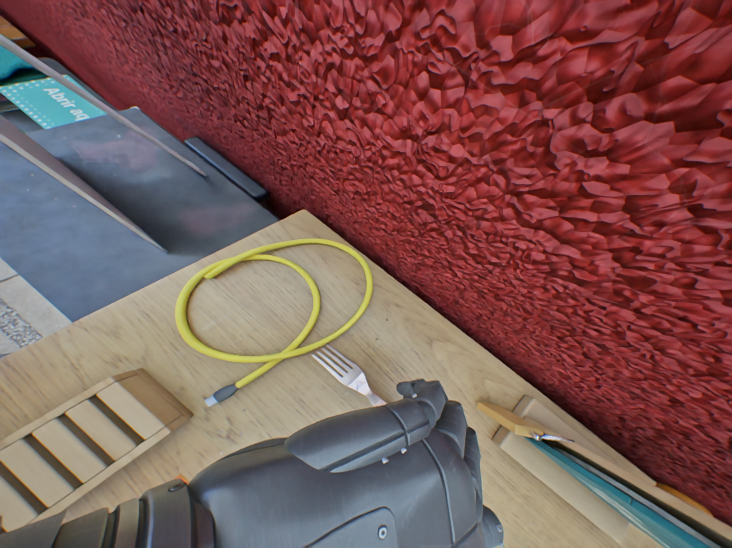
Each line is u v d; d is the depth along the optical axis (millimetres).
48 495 133
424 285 236
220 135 277
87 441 146
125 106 634
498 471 205
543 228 93
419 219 145
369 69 87
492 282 149
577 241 88
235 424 182
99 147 289
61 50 569
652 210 65
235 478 57
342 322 224
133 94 423
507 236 109
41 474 135
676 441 159
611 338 119
